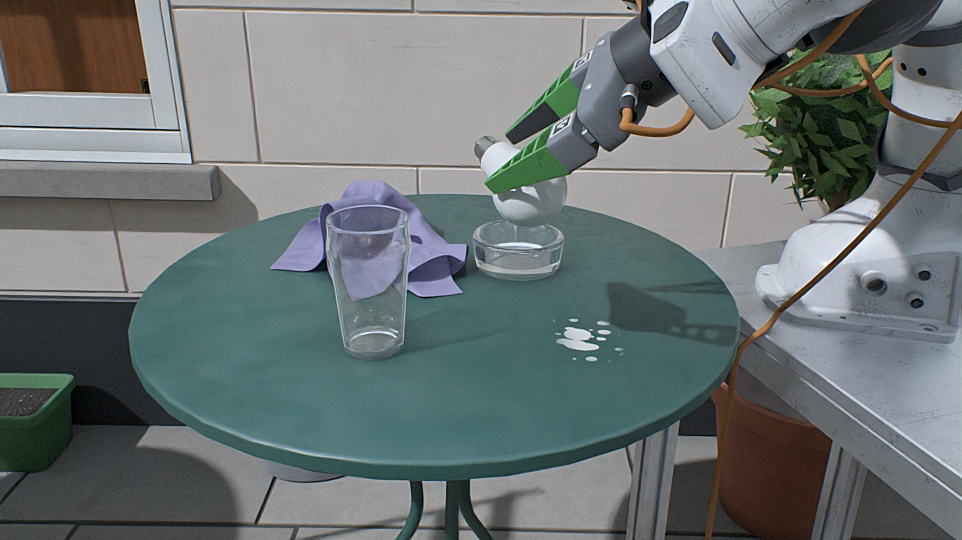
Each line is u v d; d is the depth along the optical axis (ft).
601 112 1.628
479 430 1.838
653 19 1.530
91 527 4.825
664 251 2.904
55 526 4.832
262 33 4.691
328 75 4.785
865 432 2.157
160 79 5.058
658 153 4.951
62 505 4.999
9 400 5.339
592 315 2.404
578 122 1.684
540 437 1.816
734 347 2.242
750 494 4.696
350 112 4.874
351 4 4.616
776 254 3.157
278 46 4.720
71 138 5.205
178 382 2.017
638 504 3.579
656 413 1.916
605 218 3.236
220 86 4.822
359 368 2.092
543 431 1.838
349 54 4.732
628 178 5.020
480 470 1.748
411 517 3.040
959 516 1.900
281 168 5.027
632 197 5.071
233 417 1.875
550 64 4.739
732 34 1.503
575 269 2.735
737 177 5.007
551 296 2.527
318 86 4.813
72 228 5.217
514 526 4.863
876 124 3.512
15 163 4.971
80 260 5.310
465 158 4.982
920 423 2.070
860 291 2.565
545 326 2.332
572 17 4.632
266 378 2.039
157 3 4.870
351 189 2.970
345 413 1.895
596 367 2.114
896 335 2.511
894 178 2.521
